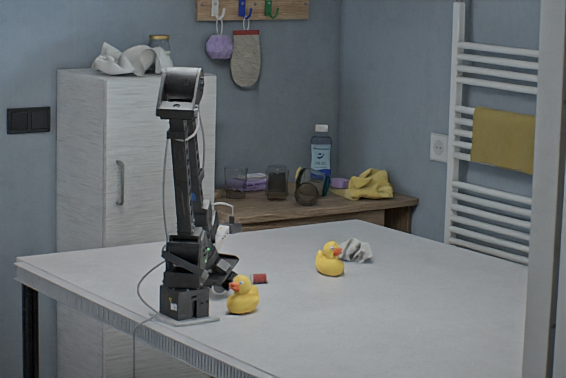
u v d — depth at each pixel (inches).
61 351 191.28
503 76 180.89
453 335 128.72
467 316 135.32
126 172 179.68
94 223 181.23
